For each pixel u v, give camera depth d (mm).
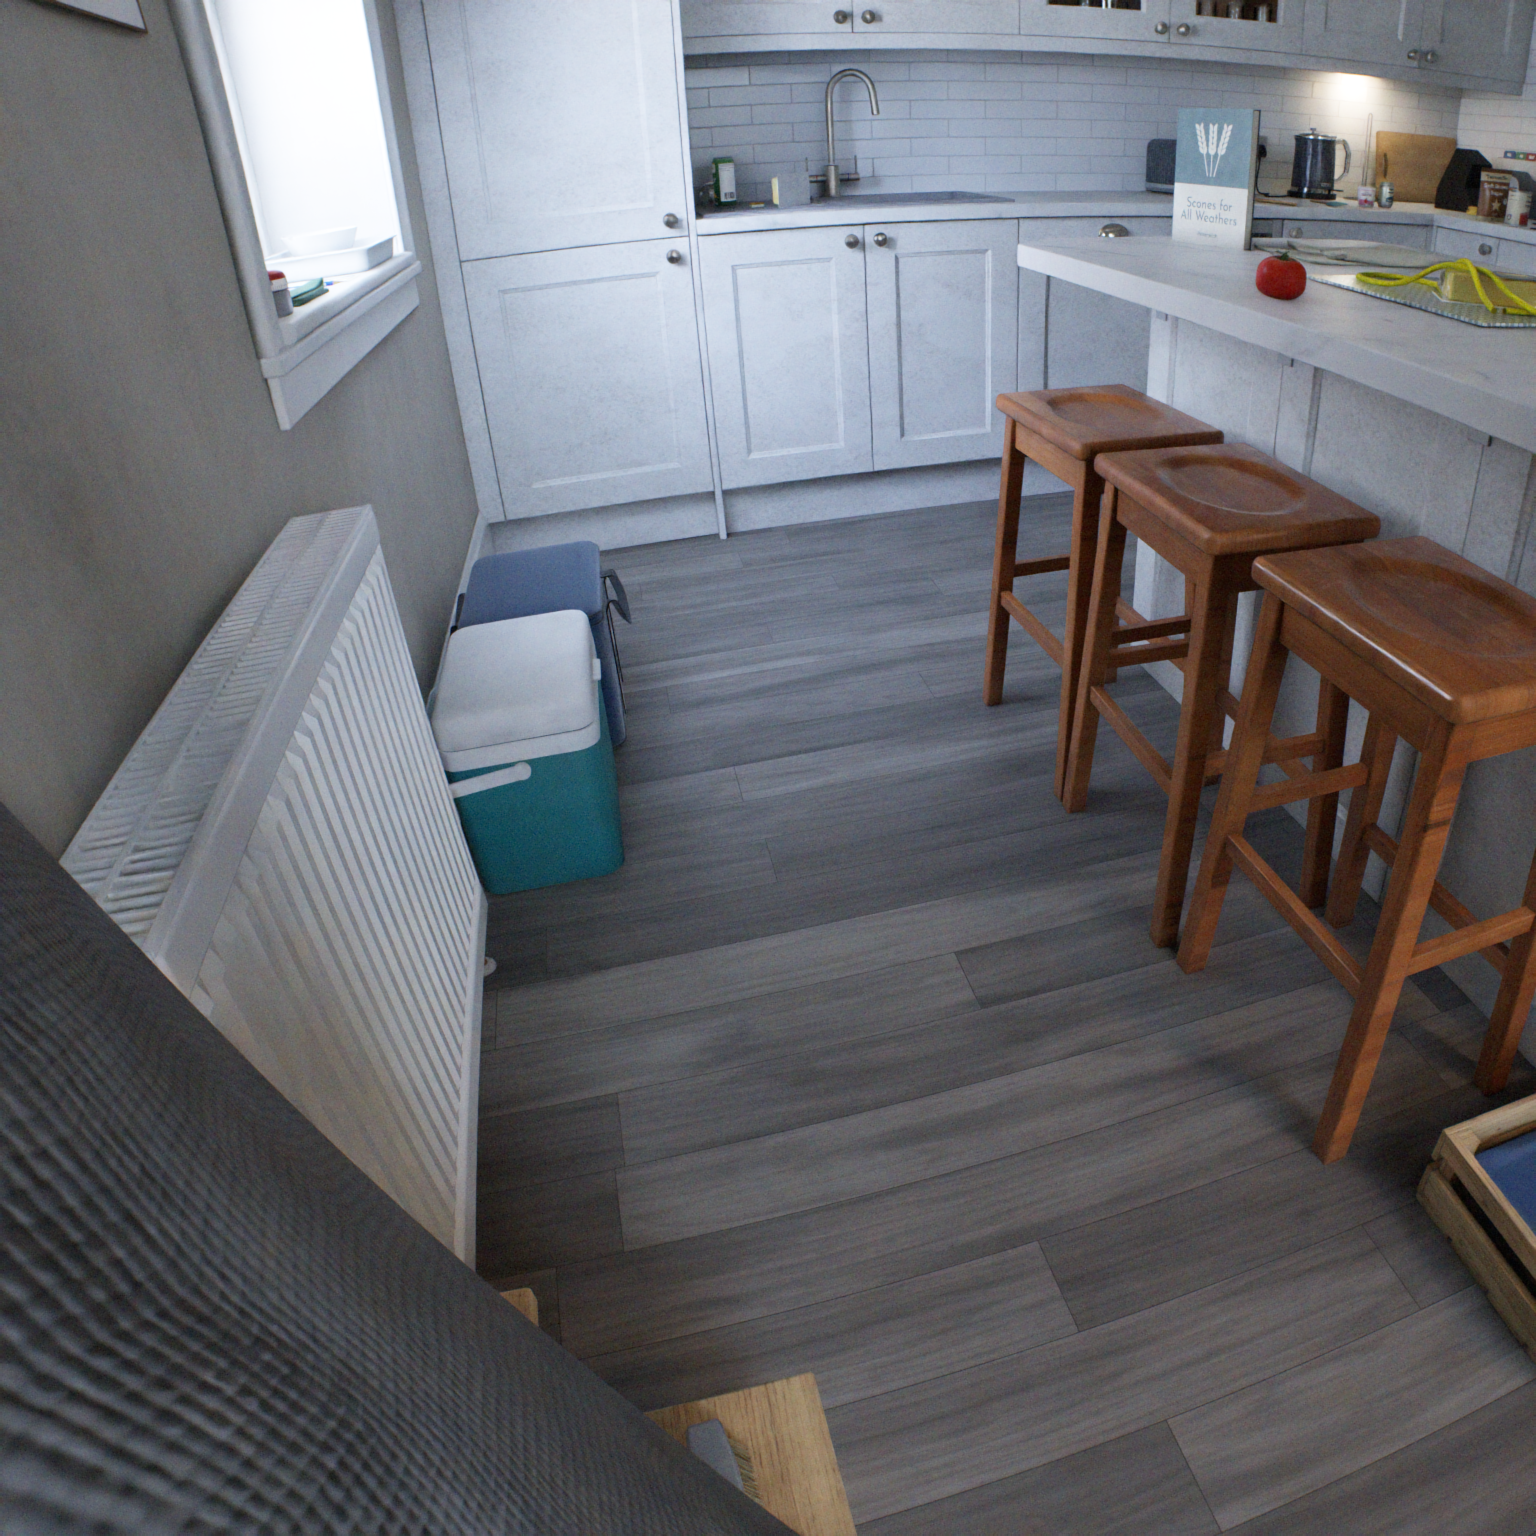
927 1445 947
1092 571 1724
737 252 2672
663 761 2034
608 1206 1183
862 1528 874
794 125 3087
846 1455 936
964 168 3323
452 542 2314
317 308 1300
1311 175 3495
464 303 2499
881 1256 1138
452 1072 1068
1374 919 1624
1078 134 3378
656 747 2078
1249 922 1627
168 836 579
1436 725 975
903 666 2365
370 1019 845
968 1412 978
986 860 1769
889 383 2992
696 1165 1241
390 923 957
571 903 1667
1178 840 1492
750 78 2972
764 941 1598
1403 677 986
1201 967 1533
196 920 548
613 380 2739
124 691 728
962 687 2281
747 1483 709
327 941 768
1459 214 3331
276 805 726
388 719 1091
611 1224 1162
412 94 2212
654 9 2299
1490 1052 1285
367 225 1956
